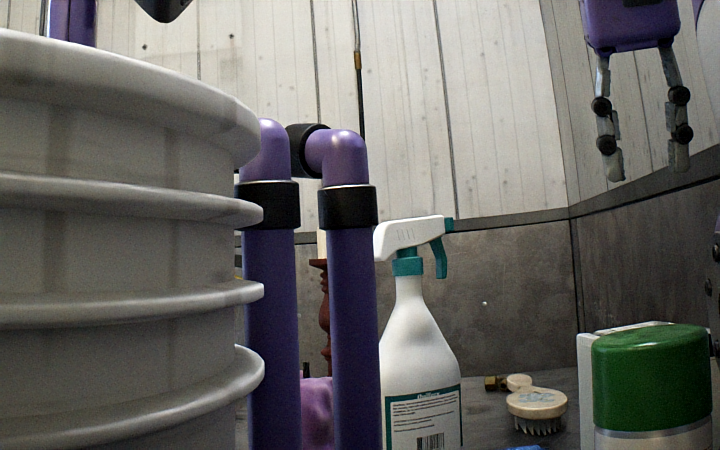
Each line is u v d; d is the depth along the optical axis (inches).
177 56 99.43
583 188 66.32
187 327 5.19
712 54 6.57
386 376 25.54
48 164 4.44
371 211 10.21
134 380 4.53
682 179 33.31
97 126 4.81
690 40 30.78
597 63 17.72
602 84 17.42
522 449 19.48
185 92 5.23
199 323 5.39
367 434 9.06
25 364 3.93
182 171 5.53
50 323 3.85
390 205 84.14
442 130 85.12
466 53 87.21
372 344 9.58
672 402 10.88
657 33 16.55
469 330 76.32
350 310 9.70
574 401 31.86
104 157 4.80
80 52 4.51
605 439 11.60
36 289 4.14
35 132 4.44
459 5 89.44
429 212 82.41
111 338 4.45
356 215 10.08
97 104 4.74
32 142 4.40
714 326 6.44
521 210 79.04
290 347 8.53
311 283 83.90
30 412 3.85
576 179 70.47
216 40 98.39
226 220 6.02
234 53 96.95
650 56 38.35
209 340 5.51
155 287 4.93
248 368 5.99
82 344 4.26
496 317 75.86
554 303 74.25
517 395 30.19
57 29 18.05
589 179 62.57
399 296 27.53
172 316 4.70
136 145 5.08
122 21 103.99
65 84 4.40
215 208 5.31
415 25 90.44
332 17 94.29
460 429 25.42
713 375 14.76
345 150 10.51
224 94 5.82
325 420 23.99
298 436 8.18
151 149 5.21
